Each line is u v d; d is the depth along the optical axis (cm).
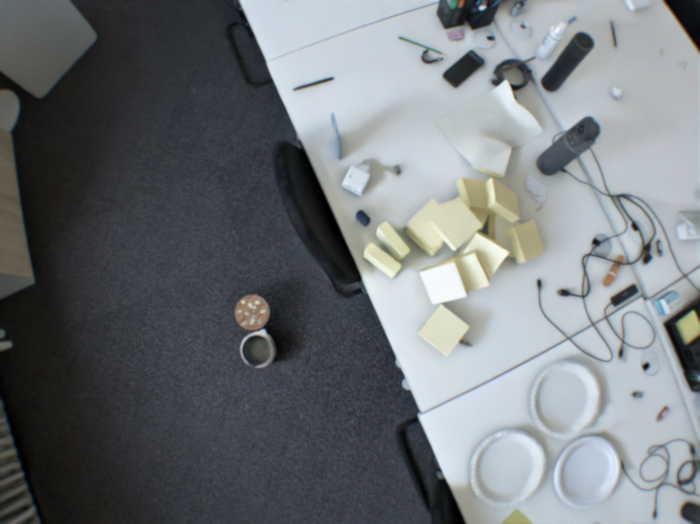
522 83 121.5
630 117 121.4
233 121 201.7
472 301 112.5
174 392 178.0
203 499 169.1
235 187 195.3
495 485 102.6
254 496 169.6
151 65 208.7
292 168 114.7
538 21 127.9
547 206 117.4
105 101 205.1
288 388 178.5
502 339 110.6
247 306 168.2
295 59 126.6
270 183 195.6
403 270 114.2
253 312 167.8
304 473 171.6
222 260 188.9
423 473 171.3
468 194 109.7
